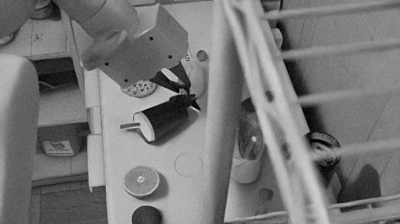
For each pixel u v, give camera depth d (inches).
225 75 12.95
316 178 6.60
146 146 41.60
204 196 18.52
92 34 27.53
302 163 6.78
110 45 26.15
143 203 38.29
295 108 44.72
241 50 9.63
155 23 27.36
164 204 38.30
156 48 28.44
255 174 37.75
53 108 68.34
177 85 31.91
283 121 7.30
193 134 42.54
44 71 70.75
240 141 37.73
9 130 14.73
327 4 45.40
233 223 21.72
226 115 14.26
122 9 27.20
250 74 9.20
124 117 43.42
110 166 40.26
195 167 40.48
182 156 41.10
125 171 40.02
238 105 14.22
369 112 39.72
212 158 16.16
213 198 18.15
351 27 41.10
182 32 29.52
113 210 37.84
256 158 36.57
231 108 14.07
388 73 36.04
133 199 38.48
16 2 19.76
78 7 26.11
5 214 15.48
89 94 45.78
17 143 15.07
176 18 51.72
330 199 39.08
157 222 36.20
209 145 15.73
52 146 76.59
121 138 42.02
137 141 41.88
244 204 38.54
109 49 26.25
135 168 38.79
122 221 37.30
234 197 38.89
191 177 39.88
